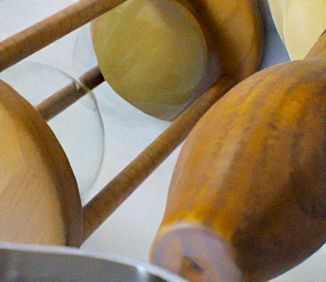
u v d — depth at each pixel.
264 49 0.262
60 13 0.197
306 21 0.194
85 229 0.179
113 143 0.297
